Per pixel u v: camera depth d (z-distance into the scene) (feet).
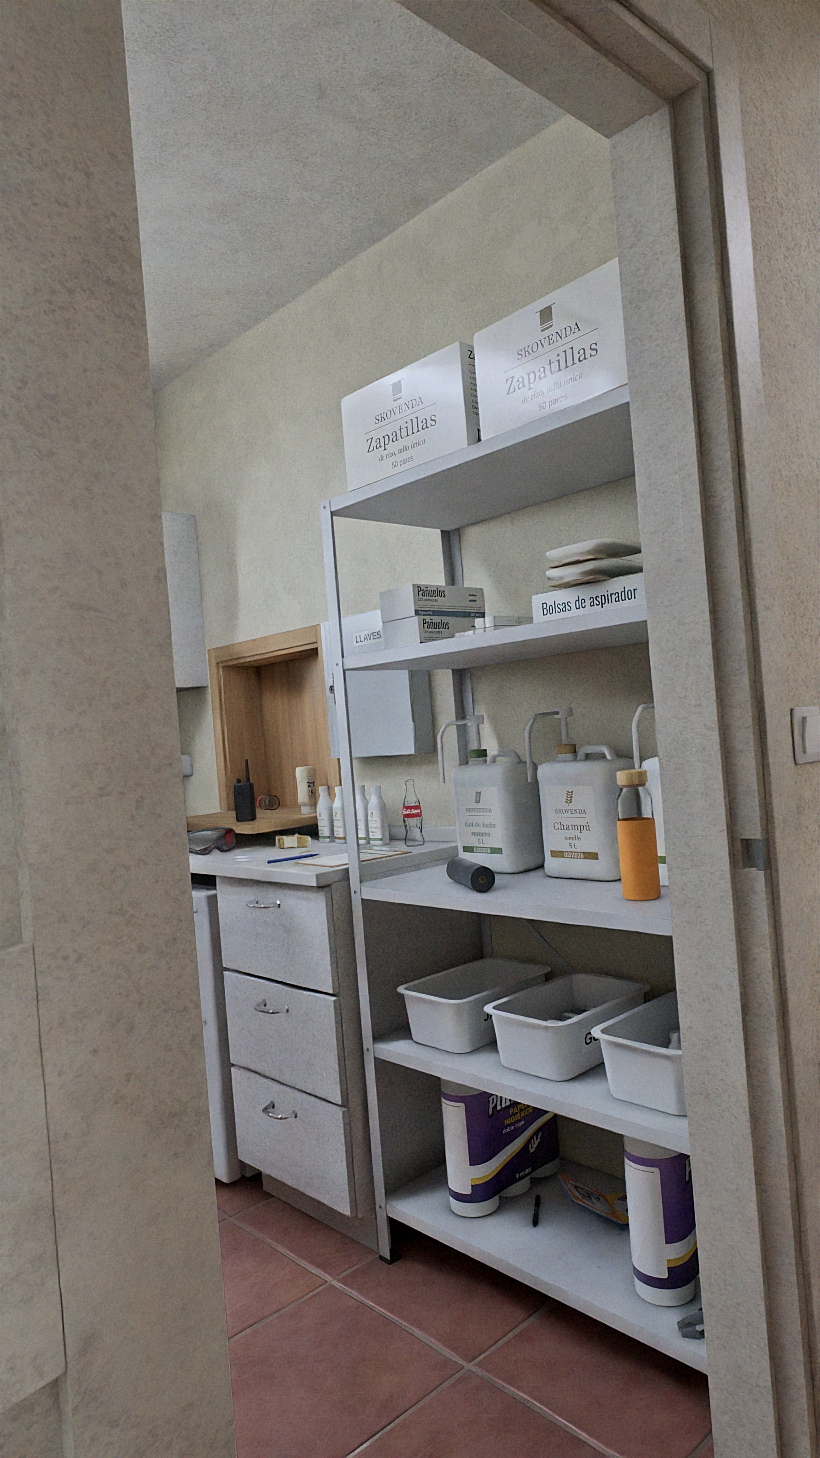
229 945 7.928
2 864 1.698
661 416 4.333
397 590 6.755
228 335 10.004
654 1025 6.025
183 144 6.786
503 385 5.870
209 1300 1.942
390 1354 5.882
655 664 4.432
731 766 4.176
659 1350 5.180
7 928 1.698
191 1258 1.914
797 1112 4.108
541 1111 7.043
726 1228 4.327
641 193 4.342
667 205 4.205
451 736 8.031
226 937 7.956
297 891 7.149
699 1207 4.426
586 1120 5.462
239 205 7.610
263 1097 7.672
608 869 6.227
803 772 4.411
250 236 8.088
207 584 10.815
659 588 4.392
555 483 6.582
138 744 1.893
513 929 7.634
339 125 6.714
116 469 1.894
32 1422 1.676
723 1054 4.287
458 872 6.447
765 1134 4.158
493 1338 5.957
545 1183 6.976
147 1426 1.811
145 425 1.956
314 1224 7.531
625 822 5.537
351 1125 6.939
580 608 5.714
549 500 7.077
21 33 1.790
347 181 7.399
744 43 4.416
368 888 6.815
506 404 5.862
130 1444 1.781
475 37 3.726
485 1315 6.195
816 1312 4.120
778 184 4.585
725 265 4.124
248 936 7.699
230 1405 1.966
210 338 10.042
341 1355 5.910
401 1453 5.067
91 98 1.903
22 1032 1.668
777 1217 4.139
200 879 8.832
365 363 8.571
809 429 4.672
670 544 4.337
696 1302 5.437
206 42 5.822
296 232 8.082
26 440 1.745
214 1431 1.931
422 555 8.165
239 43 5.853
